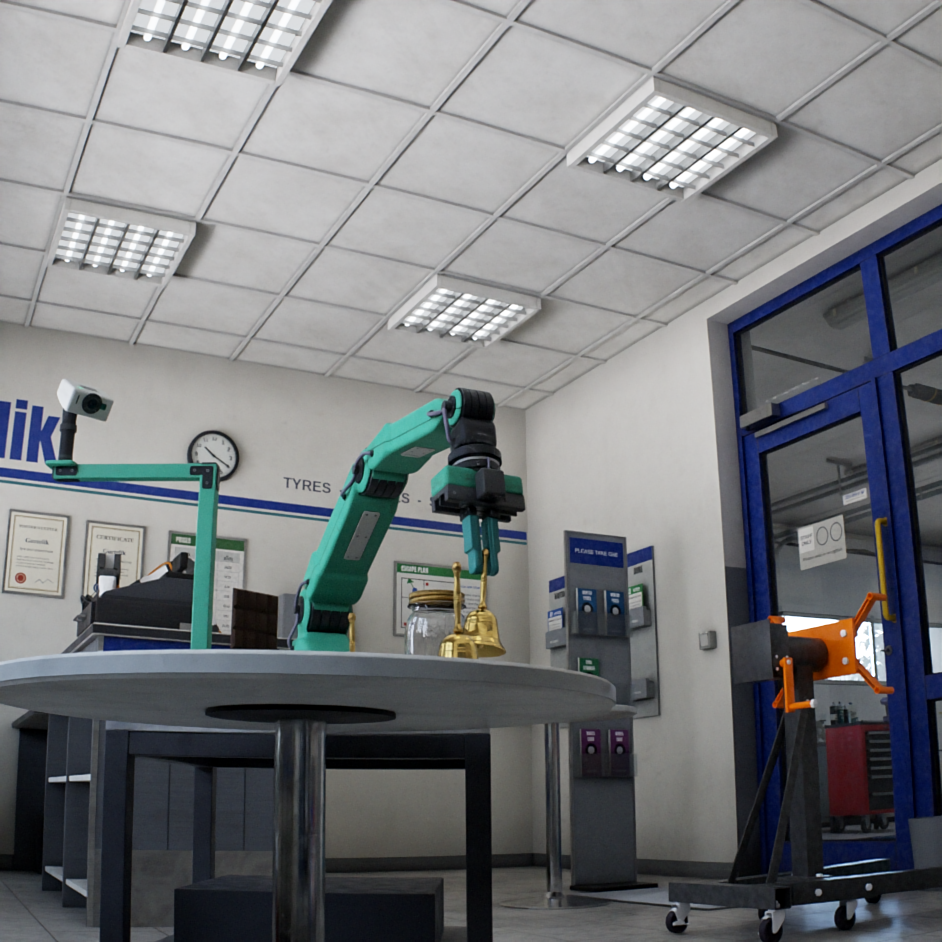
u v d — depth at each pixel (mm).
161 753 1618
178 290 5548
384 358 6475
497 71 3881
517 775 6672
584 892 4576
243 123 4156
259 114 4084
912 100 3987
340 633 1955
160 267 5131
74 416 2085
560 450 6892
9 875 4834
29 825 5261
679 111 3984
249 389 6452
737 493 5528
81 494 5830
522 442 7280
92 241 4897
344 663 929
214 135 4227
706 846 5204
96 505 5856
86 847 3678
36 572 5602
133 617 3477
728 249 5197
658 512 5908
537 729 6731
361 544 1836
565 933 3149
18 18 3463
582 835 4791
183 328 5973
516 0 3504
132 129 4136
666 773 5560
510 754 6685
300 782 1210
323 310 5827
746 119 4062
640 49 3753
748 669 3184
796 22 3581
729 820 5086
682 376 5856
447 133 4265
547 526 6922
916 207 4573
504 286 5558
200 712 1280
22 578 5559
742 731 5183
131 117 4077
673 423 5881
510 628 6899
